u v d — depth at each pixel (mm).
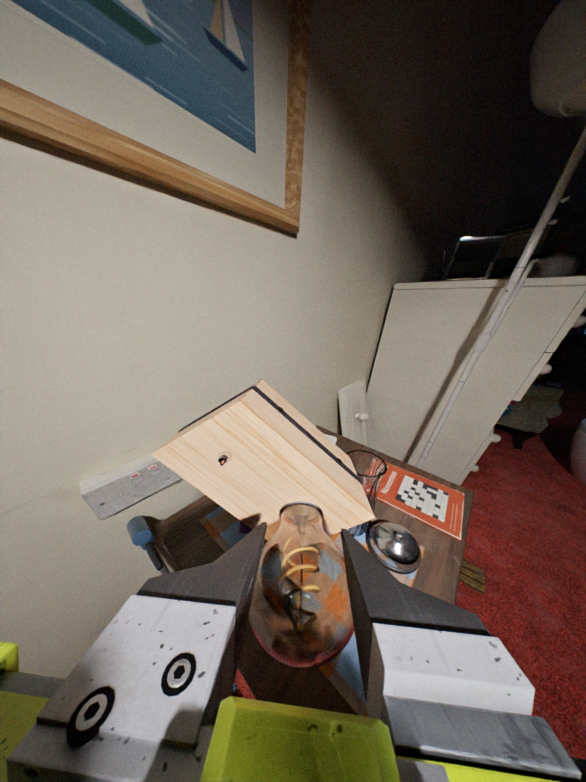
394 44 424
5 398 235
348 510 166
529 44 852
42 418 262
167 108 235
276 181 351
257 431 150
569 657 599
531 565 811
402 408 962
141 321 297
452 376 793
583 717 511
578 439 1127
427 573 348
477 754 51
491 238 626
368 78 411
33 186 198
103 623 448
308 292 515
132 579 459
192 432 153
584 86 415
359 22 358
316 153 392
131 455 357
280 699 235
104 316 268
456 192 955
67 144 194
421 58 491
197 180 267
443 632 69
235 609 74
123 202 243
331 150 412
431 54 510
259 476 161
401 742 53
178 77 232
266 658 262
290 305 489
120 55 201
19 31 165
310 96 346
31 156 192
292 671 253
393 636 67
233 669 76
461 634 68
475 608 693
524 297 610
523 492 1132
